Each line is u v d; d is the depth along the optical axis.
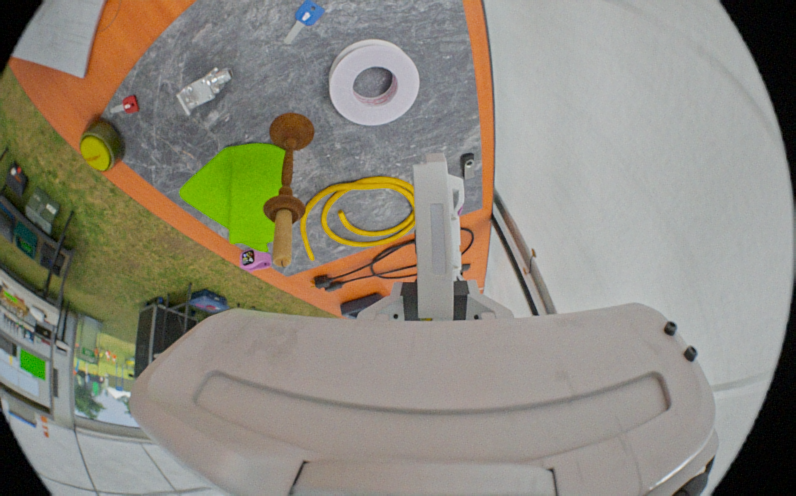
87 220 0.962
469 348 0.069
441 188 0.099
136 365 1.649
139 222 1.181
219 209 0.370
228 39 0.173
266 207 0.212
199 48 0.168
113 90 0.149
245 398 0.059
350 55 0.205
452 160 0.389
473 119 0.325
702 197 0.065
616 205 0.171
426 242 0.100
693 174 0.069
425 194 0.100
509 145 0.383
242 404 0.056
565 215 0.282
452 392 0.055
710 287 0.063
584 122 0.175
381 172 0.386
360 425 0.051
